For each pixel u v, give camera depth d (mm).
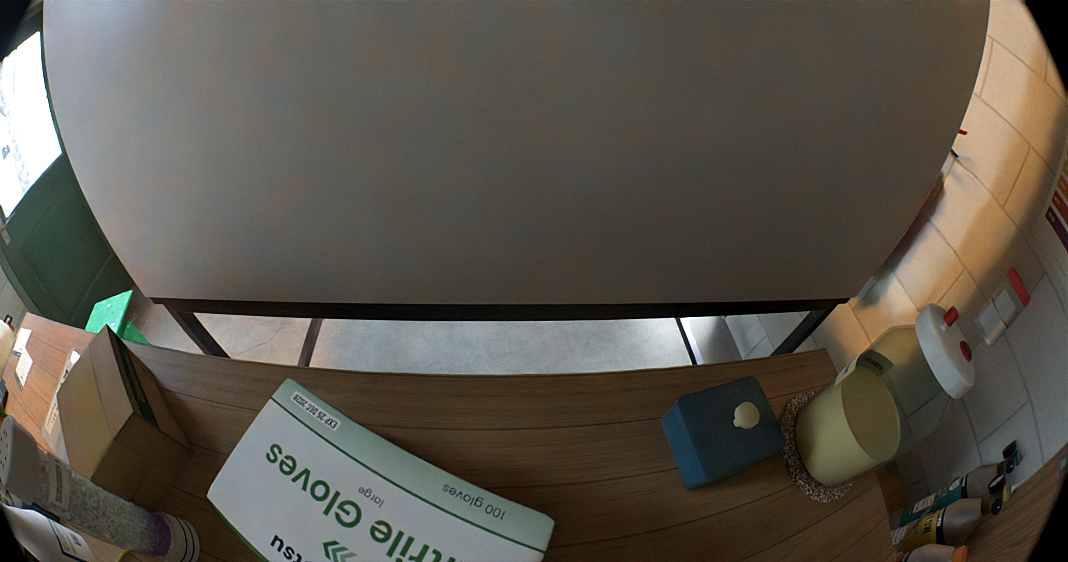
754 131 284
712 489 247
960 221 391
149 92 169
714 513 232
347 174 293
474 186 320
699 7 200
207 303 408
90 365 140
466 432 273
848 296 531
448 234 359
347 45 208
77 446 89
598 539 220
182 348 1108
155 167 229
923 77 188
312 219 324
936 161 278
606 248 392
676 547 213
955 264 420
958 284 410
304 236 339
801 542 200
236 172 266
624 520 230
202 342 503
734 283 459
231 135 237
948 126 225
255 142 249
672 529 224
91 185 201
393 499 174
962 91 170
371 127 264
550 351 1365
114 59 119
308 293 405
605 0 202
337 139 266
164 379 241
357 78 230
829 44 202
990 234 289
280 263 362
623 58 238
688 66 240
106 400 131
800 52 215
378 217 334
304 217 321
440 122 270
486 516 175
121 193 232
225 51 178
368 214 330
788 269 447
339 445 191
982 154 272
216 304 412
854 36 186
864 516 202
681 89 257
